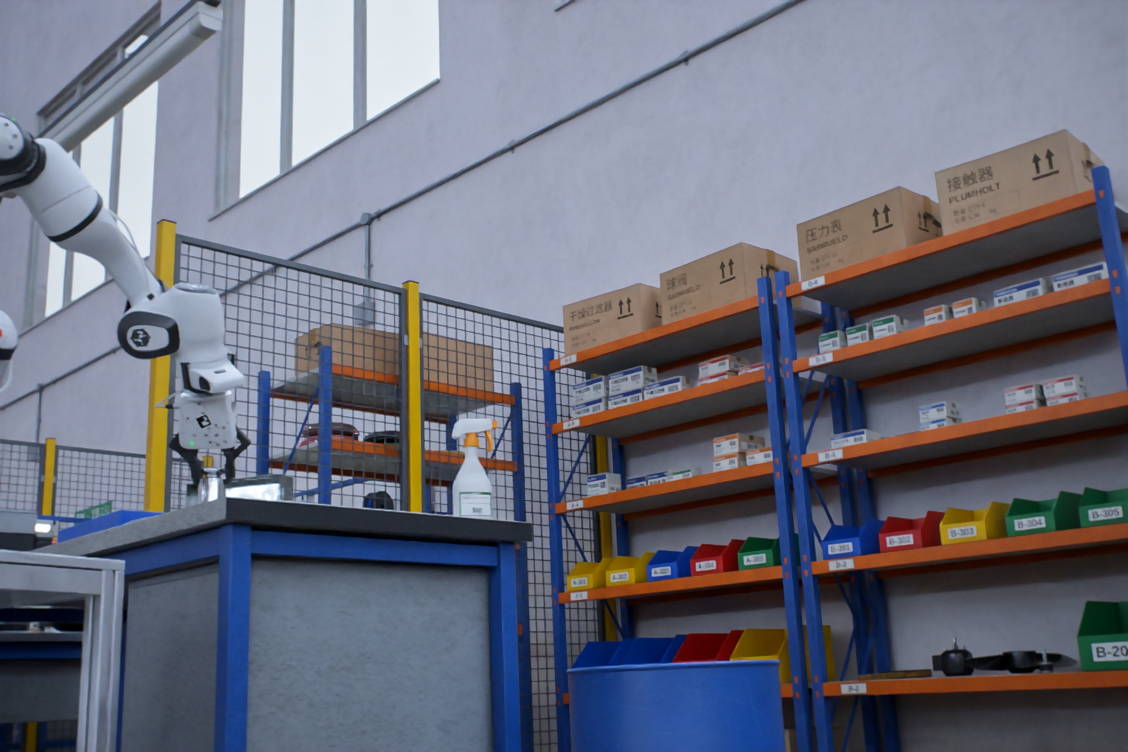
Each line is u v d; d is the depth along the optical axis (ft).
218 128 29.677
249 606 6.713
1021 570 13.305
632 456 17.796
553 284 19.630
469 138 21.878
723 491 15.814
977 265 13.688
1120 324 11.365
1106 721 12.418
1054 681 11.322
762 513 15.949
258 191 27.359
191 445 7.099
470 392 17.019
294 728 6.906
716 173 17.429
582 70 19.900
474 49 22.176
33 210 6.604
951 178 13.042
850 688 12.859
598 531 17.717
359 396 17.084
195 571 7.298
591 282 18.987
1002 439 13.085
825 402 15.493
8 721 12.074
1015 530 11.838
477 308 16.980
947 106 14.845
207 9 8.736
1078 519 11.940
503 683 7.869
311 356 16.240
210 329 6.870
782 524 13.803
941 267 13.705
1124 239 12.828
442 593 7.852
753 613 15.814
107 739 5.874
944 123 14.840
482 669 7.947
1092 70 13.567
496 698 7.896
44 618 11.410
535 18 21.008
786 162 16.532
